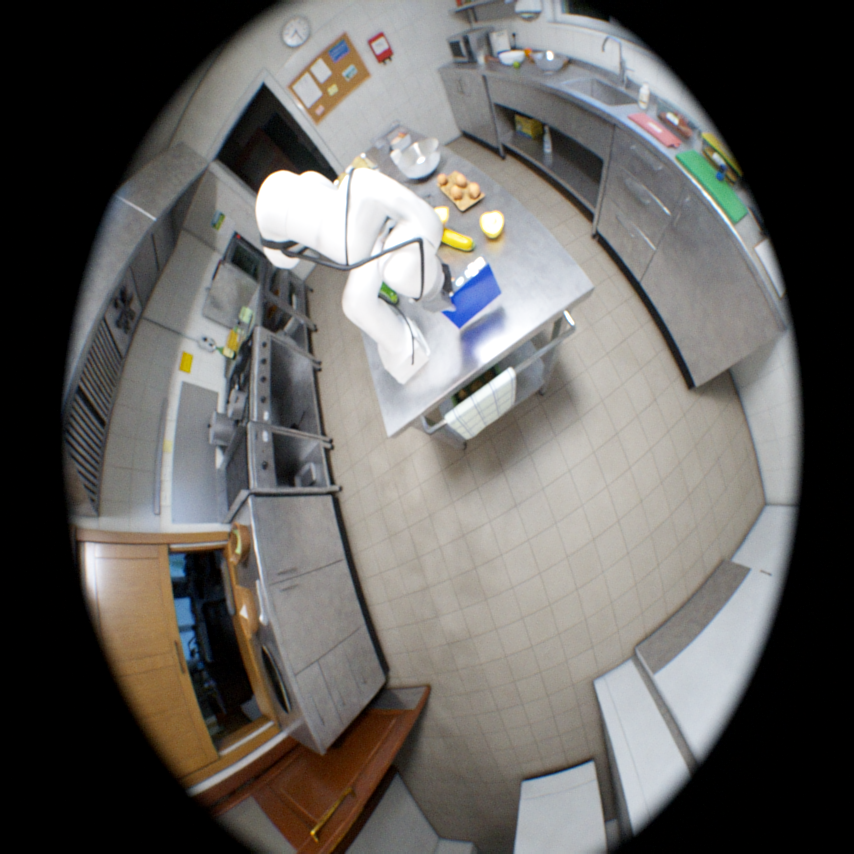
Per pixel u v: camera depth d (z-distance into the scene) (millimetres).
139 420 666
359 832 562
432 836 836
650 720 360
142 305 673
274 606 926
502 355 567
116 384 463
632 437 1019
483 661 1203
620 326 1103
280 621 914
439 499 1499
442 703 1249
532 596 1159
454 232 664
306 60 664
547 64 517
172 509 813
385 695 1341
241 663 2878
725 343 419
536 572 1174
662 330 929
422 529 1521
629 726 429
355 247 249
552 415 1261
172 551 733
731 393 616
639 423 1004
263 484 1122
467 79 1052
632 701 533
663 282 734
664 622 715
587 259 1233
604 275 1169
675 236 503
